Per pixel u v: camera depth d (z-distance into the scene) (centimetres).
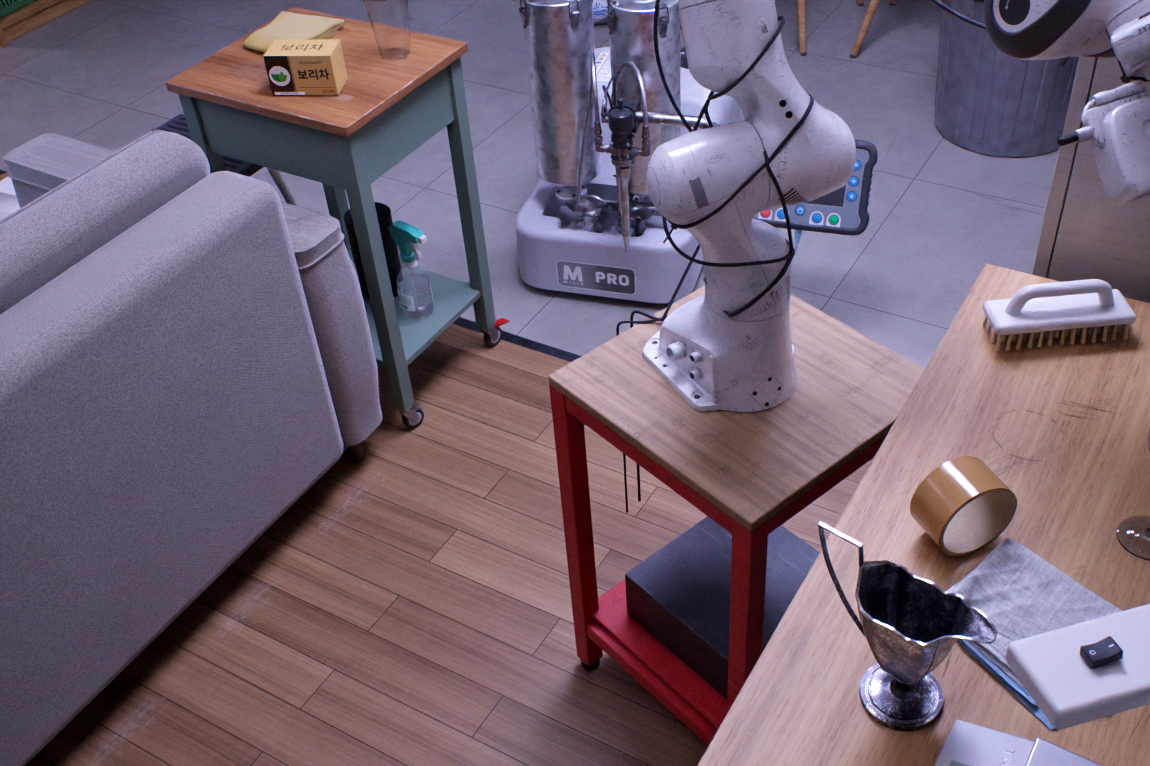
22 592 179.5
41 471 176.0
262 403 214.3
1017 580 111.0
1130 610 66.8
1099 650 64.1
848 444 155.9
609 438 165.2
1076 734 100.9
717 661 184.2
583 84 267.3
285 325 213.5
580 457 179.2
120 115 387.4
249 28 433.3
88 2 461.8
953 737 99.5
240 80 229.1
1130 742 100.0
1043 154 333.0
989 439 128.2
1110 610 107.8
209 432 204.6
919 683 104.4
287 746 204.1
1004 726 101.9
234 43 242.2
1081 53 109.4
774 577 193.0
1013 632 107.3
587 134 272.6
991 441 127.9
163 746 205.7
